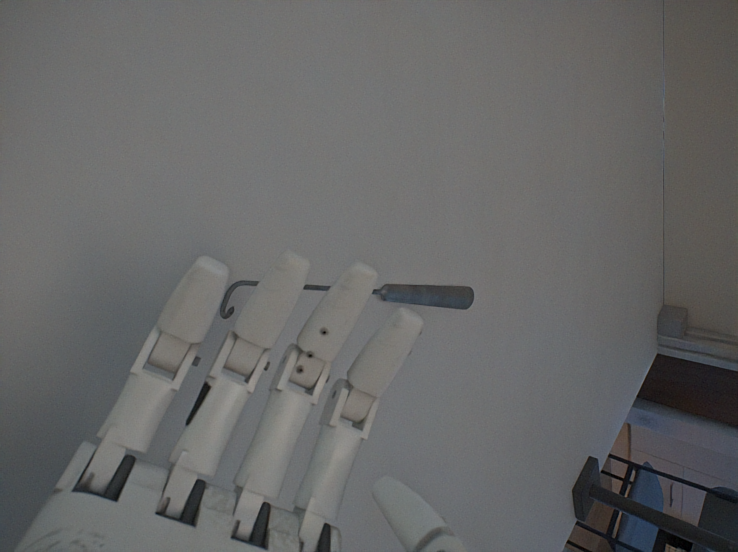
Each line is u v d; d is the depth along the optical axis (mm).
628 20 544
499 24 361
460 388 394
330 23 250
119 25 181
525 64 396
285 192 245
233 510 139
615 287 643
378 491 149
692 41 625
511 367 455
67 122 173
